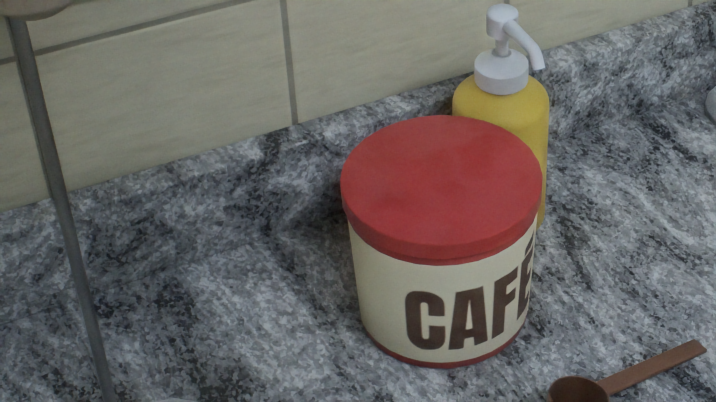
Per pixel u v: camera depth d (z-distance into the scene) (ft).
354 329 2.944
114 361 2.838
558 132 3.420
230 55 2.886
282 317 2.955
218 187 2.972
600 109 3.450
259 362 2.861
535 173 2.796
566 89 3.348
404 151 2.819
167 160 2.955
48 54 2.671
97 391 2.779
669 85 3.532
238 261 3.067
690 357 2.923
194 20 2.795
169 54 2.810
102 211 2.852
